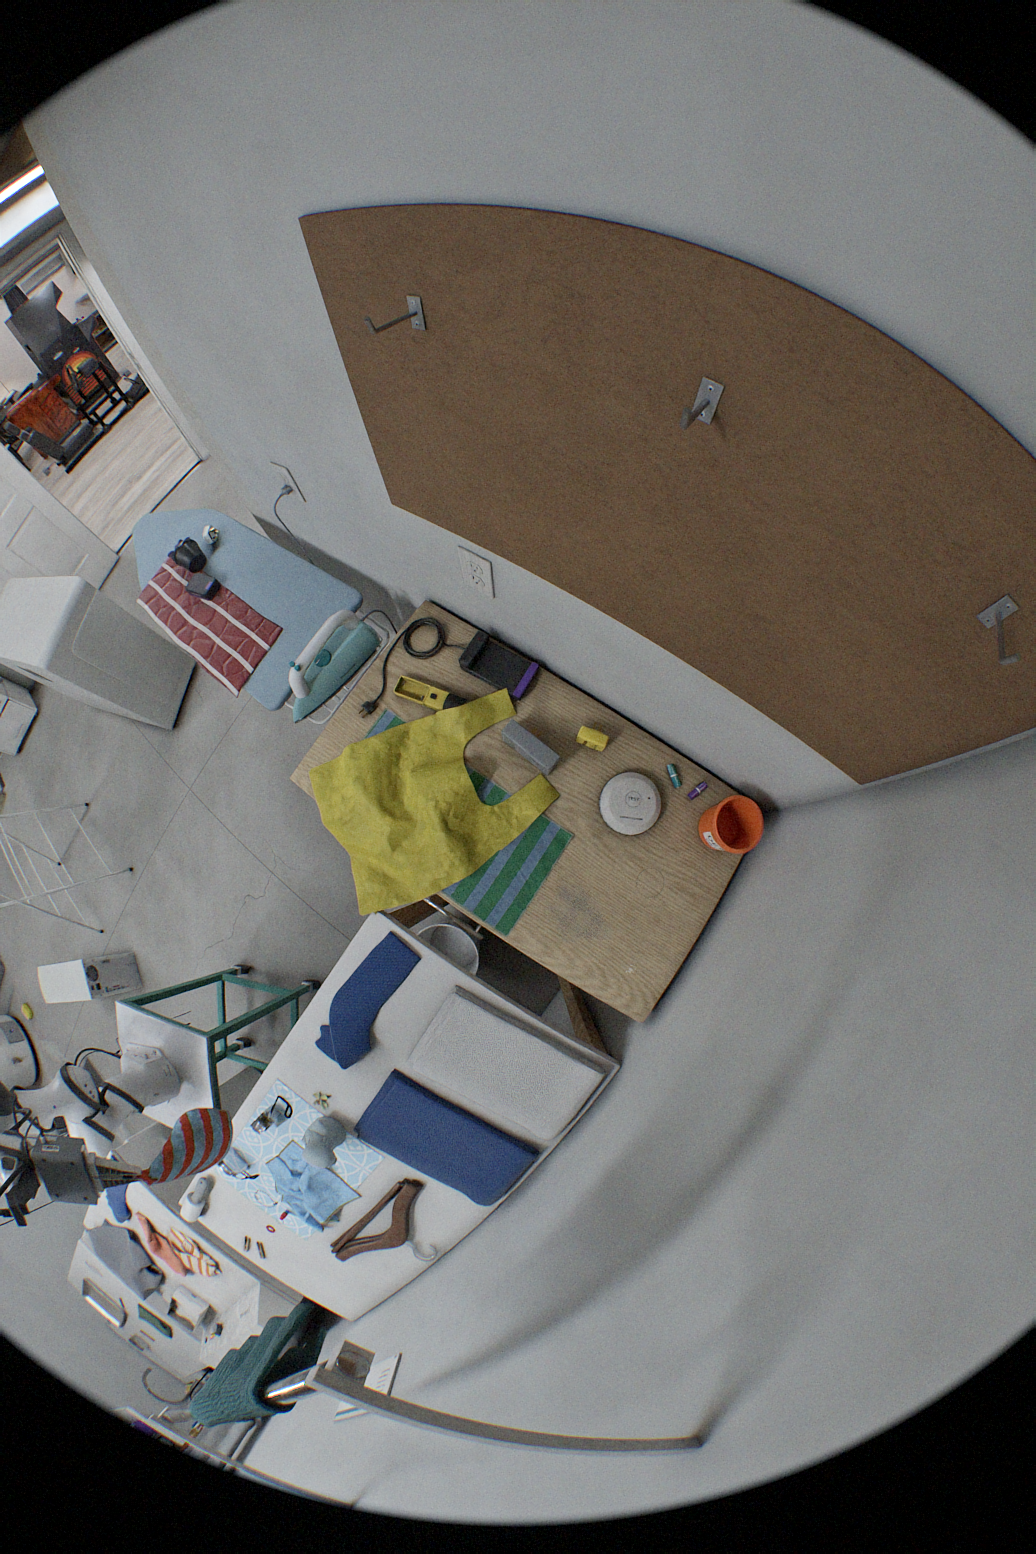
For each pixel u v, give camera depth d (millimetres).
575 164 146
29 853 1733
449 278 277
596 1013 1089
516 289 265
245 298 382
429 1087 746
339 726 949
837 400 210
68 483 2625
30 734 1938
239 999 1578
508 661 956
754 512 346
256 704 1934
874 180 63
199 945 1639
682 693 726
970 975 235
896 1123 204
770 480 307
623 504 440
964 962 250
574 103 96
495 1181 654
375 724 948
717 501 362
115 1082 647
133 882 1709
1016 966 190
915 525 242
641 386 301
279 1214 624
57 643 1125
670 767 897
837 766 578
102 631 1335
